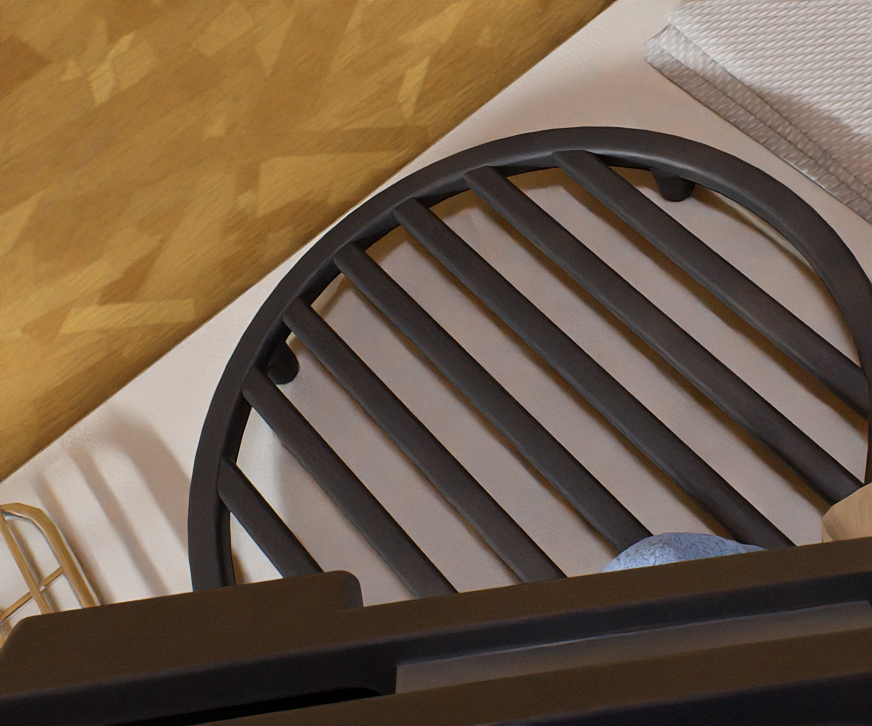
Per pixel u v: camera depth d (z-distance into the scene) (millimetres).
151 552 430
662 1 483
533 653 137
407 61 475
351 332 450
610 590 141
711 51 461
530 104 476
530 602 141
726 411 387
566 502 403
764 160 441
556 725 121
